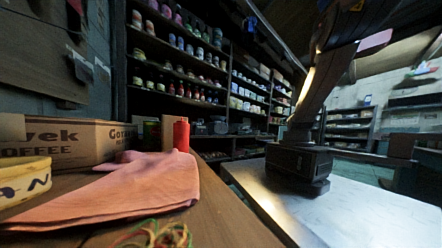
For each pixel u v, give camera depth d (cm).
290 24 111.9
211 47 91.1
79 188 12.6
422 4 111.2
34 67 24.4
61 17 29.9
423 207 25.3
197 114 115.3
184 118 35.9
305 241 16.4
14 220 7.5
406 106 169.5
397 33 144.6
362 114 197.7
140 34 63.7
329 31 13.1
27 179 10.1
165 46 72.4
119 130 25.8
